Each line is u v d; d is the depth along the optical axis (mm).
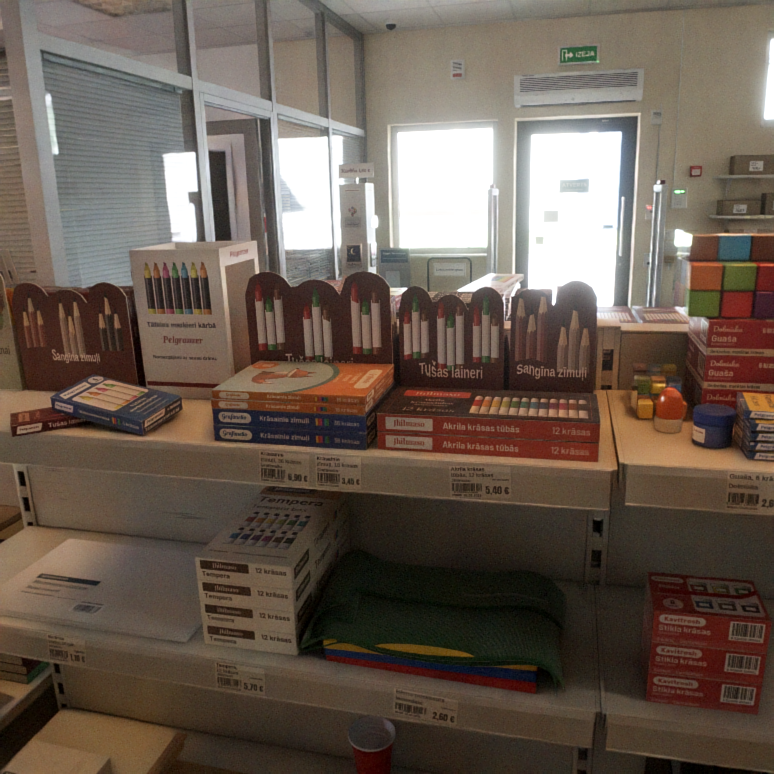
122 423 852
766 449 689
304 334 916
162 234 3377
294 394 782
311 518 993
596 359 958
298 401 784
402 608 924
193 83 3484
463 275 6507
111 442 843
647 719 768
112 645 930
